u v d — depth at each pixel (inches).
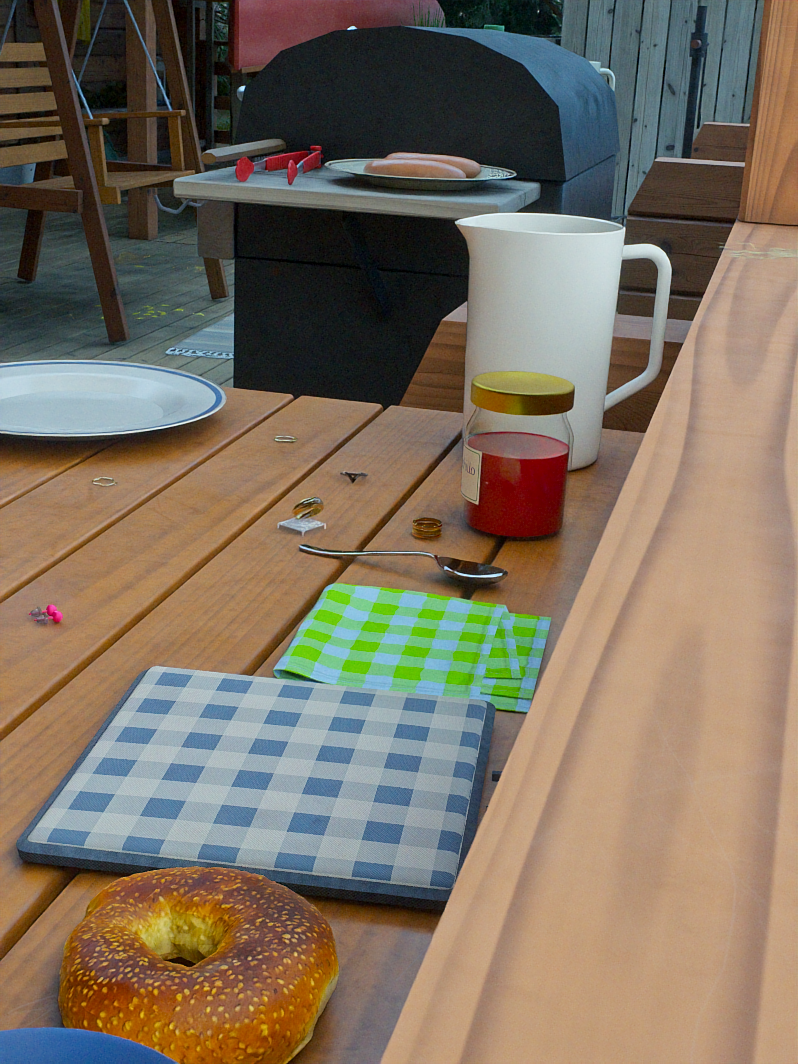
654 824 11.59
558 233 41.63
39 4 179.49
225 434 46.64
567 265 41.93
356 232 75.95
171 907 20.42
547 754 12.62
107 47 385.41
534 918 10.29
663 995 9.53
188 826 23.10
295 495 40.99
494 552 38.14
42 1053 16.08
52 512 38.65
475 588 36.07
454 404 54.60
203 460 44.23
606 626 15.41
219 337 197.18
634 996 9.51
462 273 82.96
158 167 220.53
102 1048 16.02
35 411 47.45
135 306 216.73
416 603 33.18
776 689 14.11
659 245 128.75
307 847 22.67
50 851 22.52
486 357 43.57
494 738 27.51
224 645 31.00
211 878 20.85
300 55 81.52
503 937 10.05
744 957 9.97
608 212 101.77
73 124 183.00
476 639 31.49
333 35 80.73
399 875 22.08
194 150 216.91
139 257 260.04
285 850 22.57
